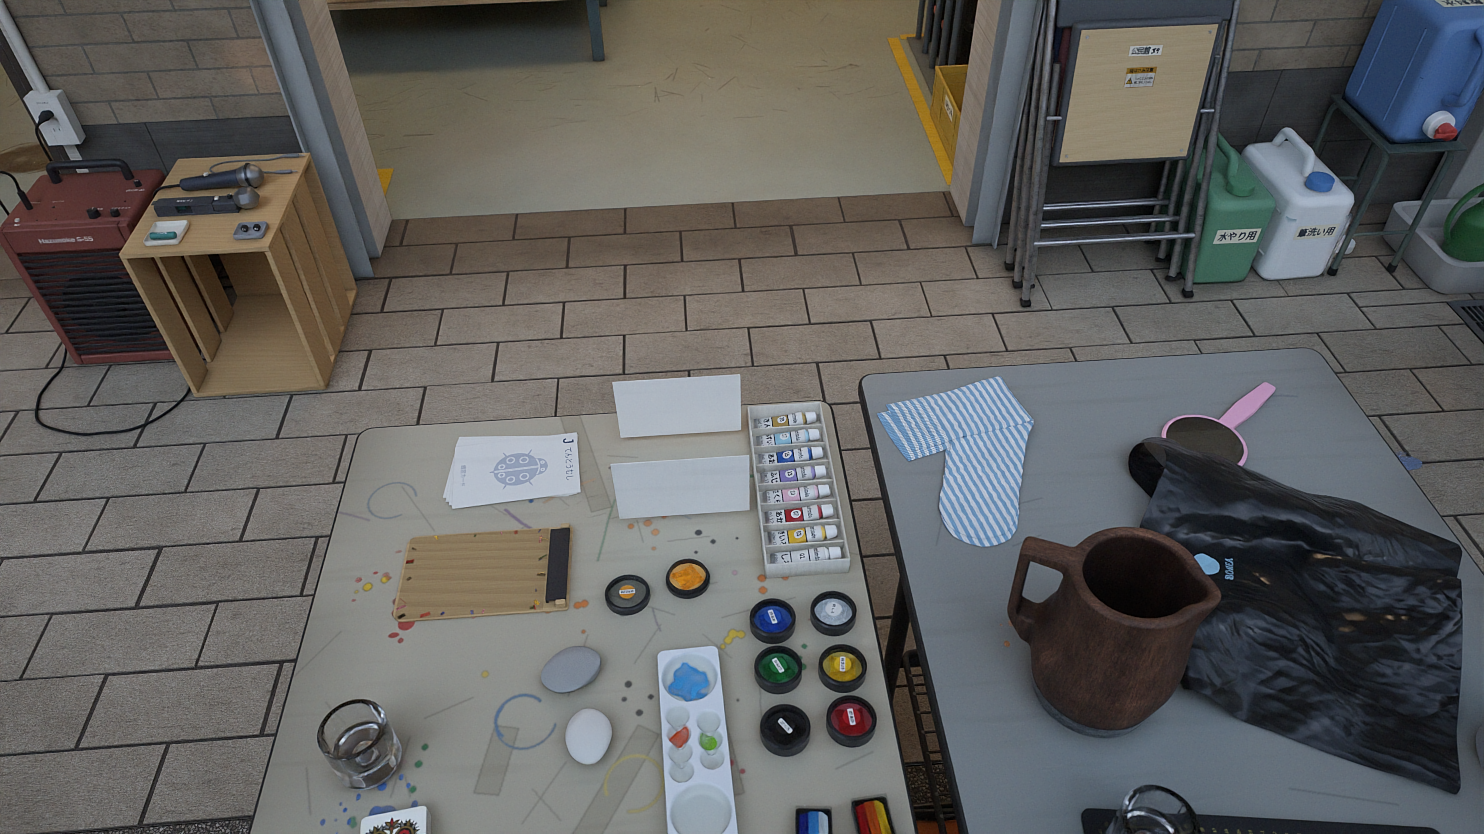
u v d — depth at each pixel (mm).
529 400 2334
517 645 1046
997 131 2526
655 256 2733
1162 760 908
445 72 3525
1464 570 1054
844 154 3105
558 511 1175
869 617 1067
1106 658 838
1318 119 2673
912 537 1092
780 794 930
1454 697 933
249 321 2530
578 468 1218
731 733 974
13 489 2152
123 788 1675
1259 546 1074
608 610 1076
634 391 1184
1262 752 912
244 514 2096
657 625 1062
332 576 1111
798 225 2838
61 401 2346
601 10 3886
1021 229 2543
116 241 2207
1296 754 911
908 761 1696
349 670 1027
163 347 2417
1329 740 915
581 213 2886
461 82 3470
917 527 1102
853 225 2830
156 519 2089
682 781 936
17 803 1659
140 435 2268
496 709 994
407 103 3365
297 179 2271
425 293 2627
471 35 3737
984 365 2406
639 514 1150
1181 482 1086
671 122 3257
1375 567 1003
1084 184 2756
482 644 1048
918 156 3092
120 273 2265
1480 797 881
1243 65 2550
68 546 2041
